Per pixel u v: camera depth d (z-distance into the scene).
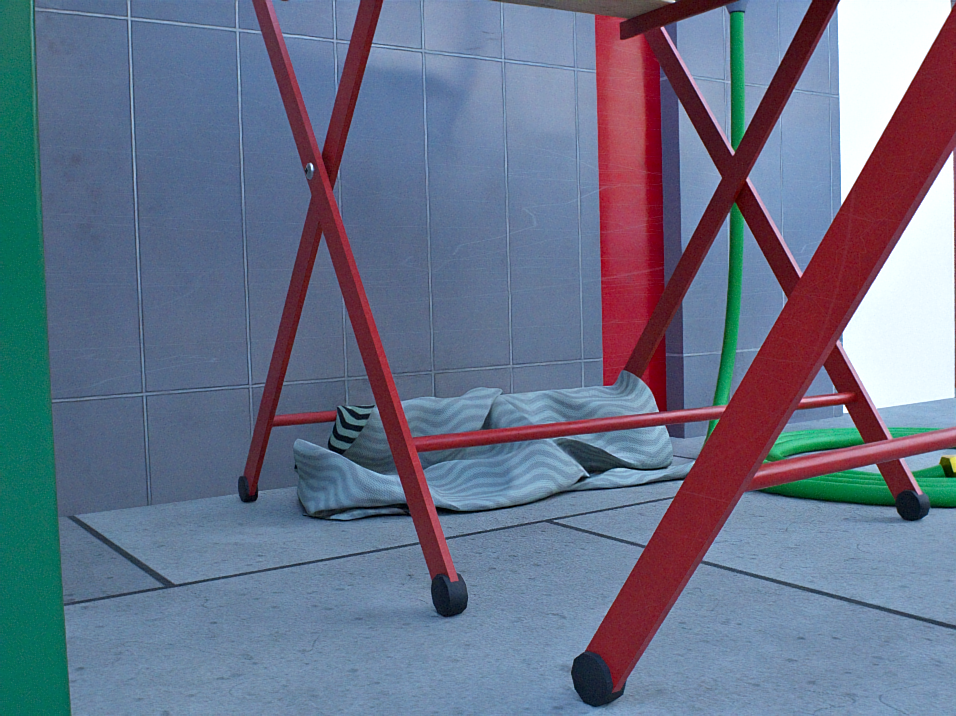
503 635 0.565
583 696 0.467
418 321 1.098
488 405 0.987
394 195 1.077
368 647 0.551
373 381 0.673
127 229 0.929
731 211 1.186
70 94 0.897
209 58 0.964
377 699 0.480
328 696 0.484
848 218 0.352
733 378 1.318
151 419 0.947
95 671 0.523
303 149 0.757
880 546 0.728
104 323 0.921
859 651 0.521
